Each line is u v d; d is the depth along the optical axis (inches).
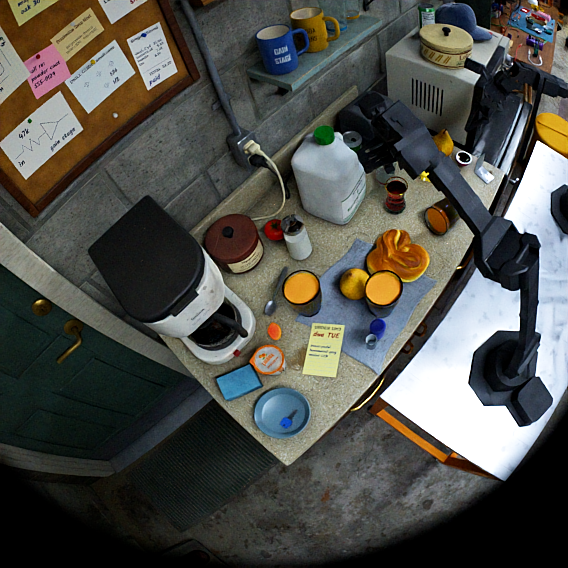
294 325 31.18
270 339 30.85
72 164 24.03
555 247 29.12
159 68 25.70
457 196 19.25
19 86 18.26
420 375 26.90
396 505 36.50
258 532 38.32
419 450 43.04
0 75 16.75
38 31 17.41
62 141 22.52
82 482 45.10
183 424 56.97
